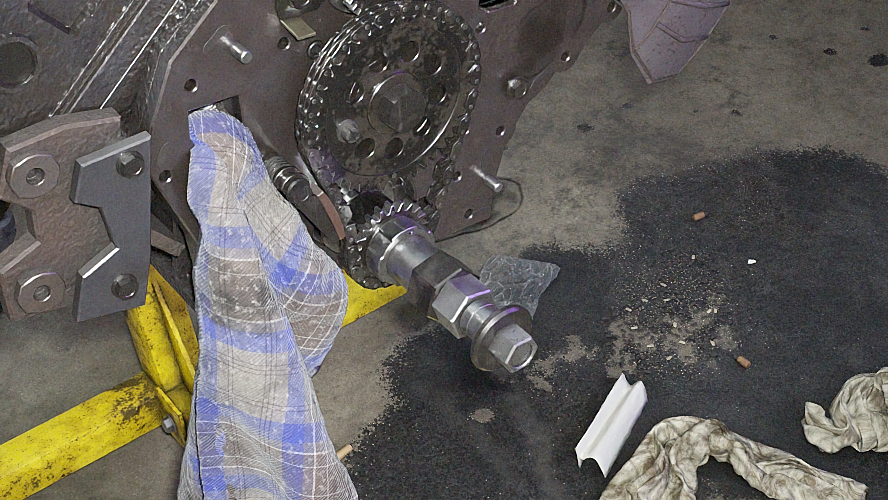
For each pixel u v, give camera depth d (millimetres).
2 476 1513
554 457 1670
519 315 850
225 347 860
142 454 1700
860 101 2223
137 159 778
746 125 2185
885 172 2078
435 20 846
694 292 1888
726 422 1703
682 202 2041
